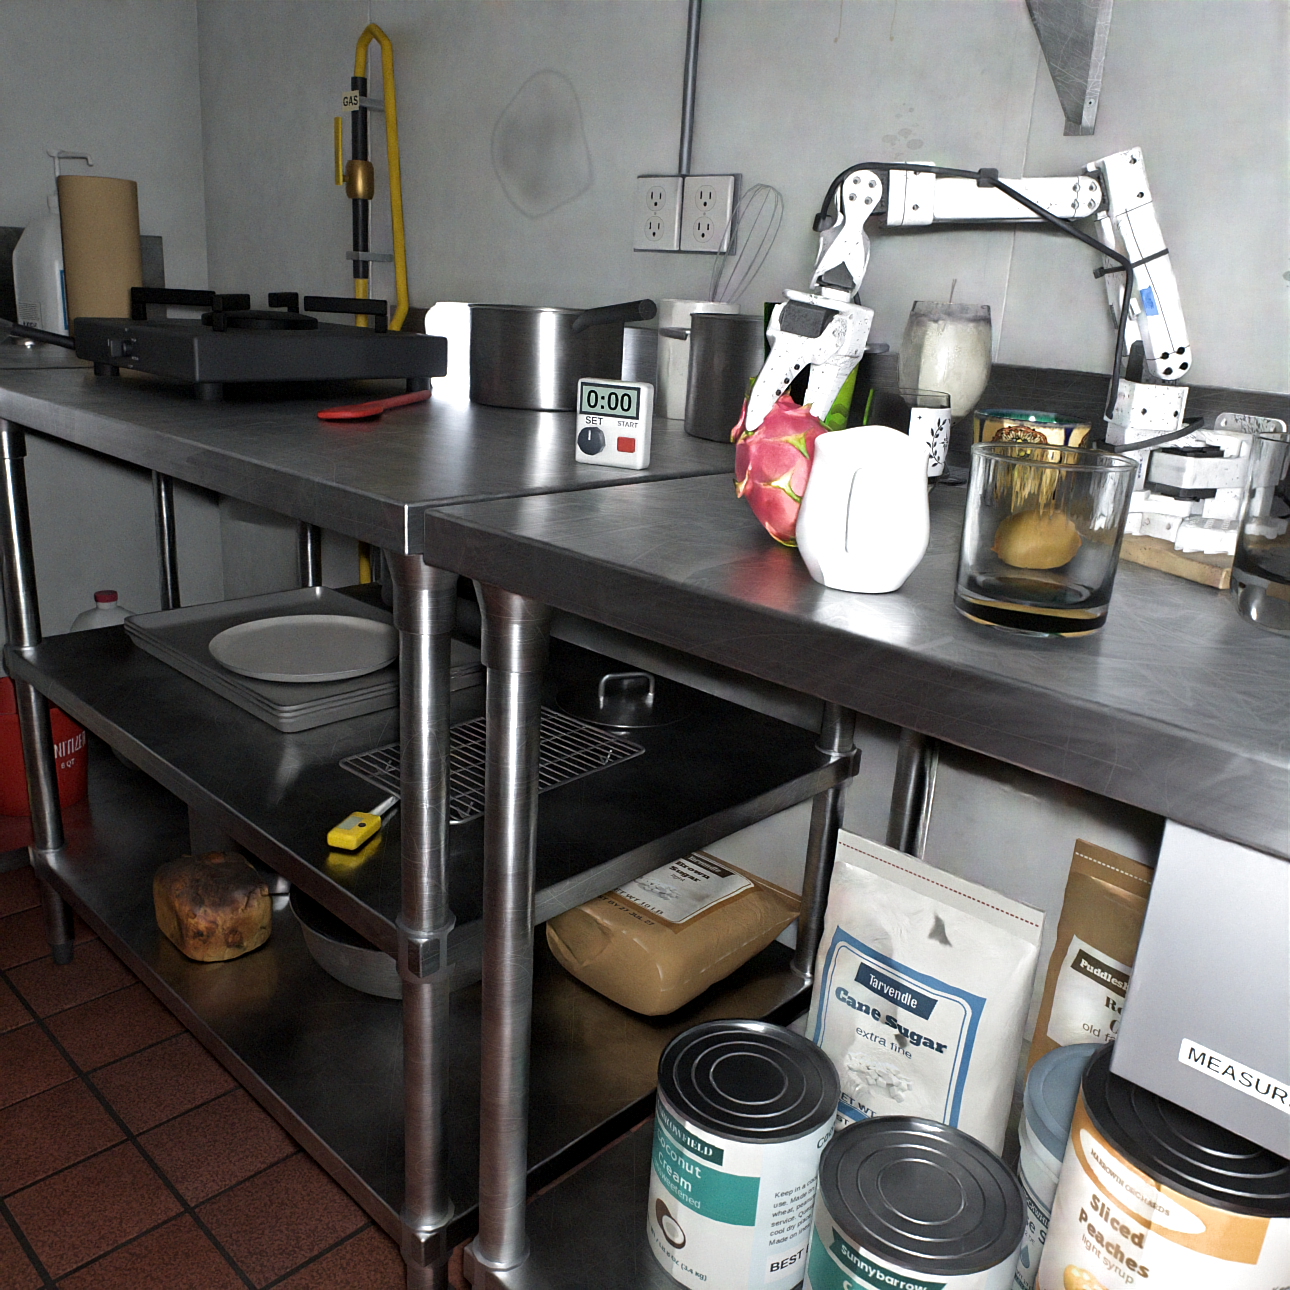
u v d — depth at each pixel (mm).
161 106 2272
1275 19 997
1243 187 1041
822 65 1320
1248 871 478
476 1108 1216
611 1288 958
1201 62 1045
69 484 2332
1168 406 717
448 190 1827
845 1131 907
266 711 1349
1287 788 429
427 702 895
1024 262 1198
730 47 1404
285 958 1458
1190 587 694
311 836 1113
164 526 2421
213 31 2240
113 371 1518
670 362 1376
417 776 914
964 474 1094
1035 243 1186
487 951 882
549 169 1661
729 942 1422
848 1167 874
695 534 754
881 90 1275
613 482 946
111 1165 1361
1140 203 684
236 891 1442
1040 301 1194
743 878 1501
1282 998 477
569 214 1649
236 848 1583
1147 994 519
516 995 891
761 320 1154
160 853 1695
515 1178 948
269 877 1595
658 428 1299
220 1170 1366
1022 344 1216
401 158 1896
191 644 1591
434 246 1877
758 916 1464
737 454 744
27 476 2268
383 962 1288
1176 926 504
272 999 1375
